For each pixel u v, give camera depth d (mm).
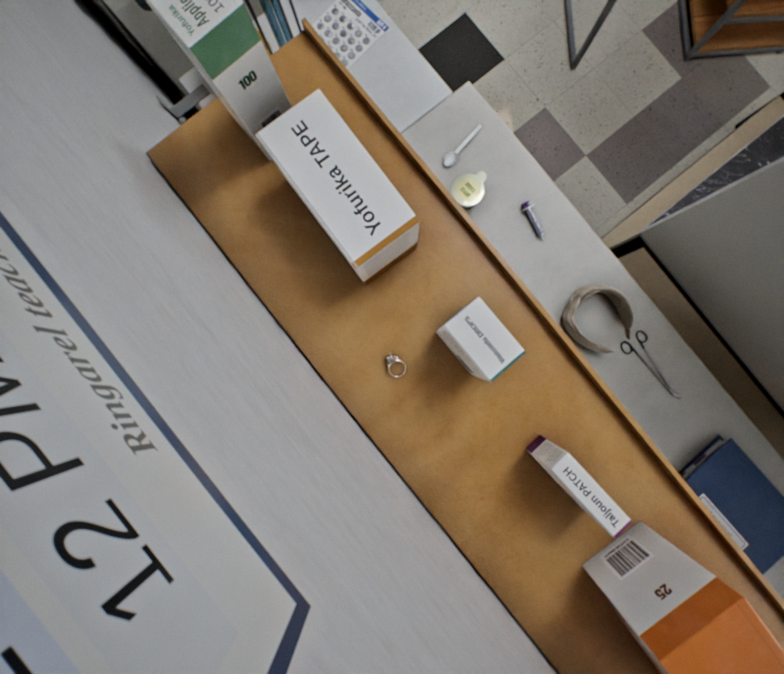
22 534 86
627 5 1896
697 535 419
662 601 326
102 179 276
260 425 225
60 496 98
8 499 88
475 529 418
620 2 1897
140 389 153
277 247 430
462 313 332
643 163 1865
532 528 418
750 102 1879
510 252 936
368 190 341
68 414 117
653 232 933
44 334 130
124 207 275
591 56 1885
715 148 1635
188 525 127
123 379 149
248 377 259
